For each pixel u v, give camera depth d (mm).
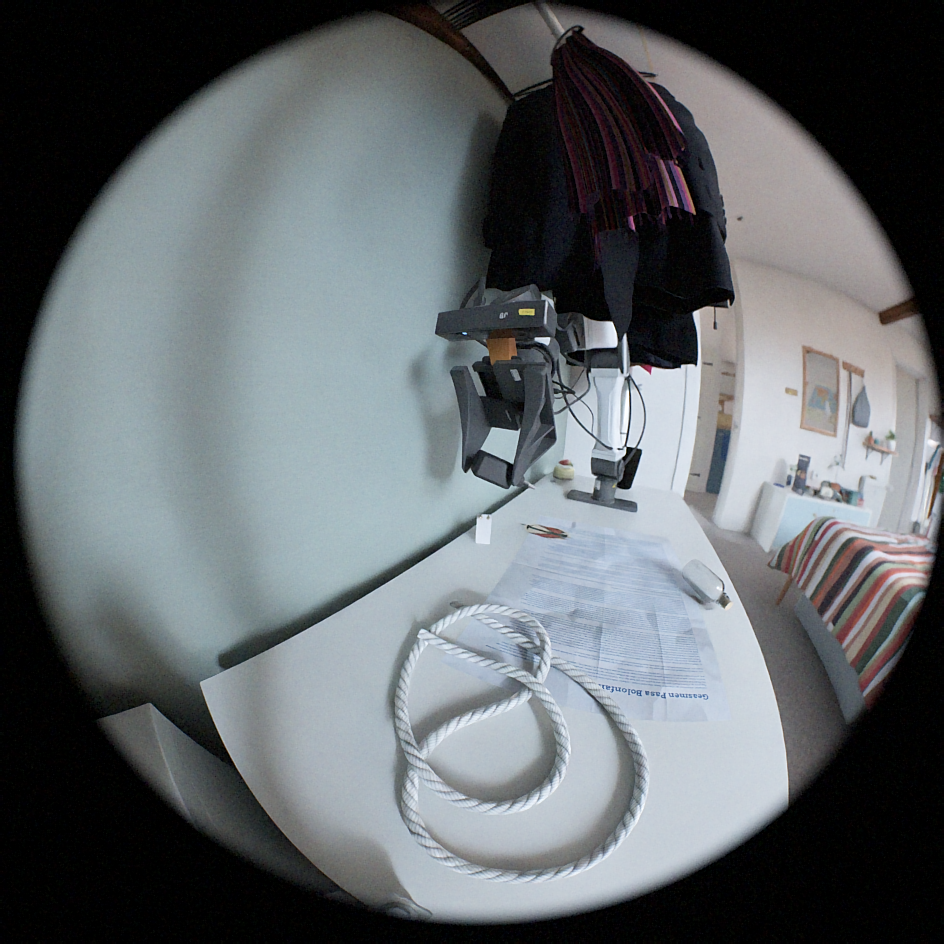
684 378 1022
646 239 247
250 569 196
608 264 262
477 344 508
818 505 841
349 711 134
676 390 1055
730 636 180
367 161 186
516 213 355
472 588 323
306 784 59
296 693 134
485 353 541
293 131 87
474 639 236
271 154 91
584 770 92
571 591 317
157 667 72
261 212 125
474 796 78
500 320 213
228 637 161
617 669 185
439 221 335
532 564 384
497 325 215
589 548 431
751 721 69
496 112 339
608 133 118
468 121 283
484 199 420
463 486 549
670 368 656
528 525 519
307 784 59
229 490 178
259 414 197
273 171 107
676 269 234
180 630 112
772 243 687
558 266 345
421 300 354
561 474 883
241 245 127
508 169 333
